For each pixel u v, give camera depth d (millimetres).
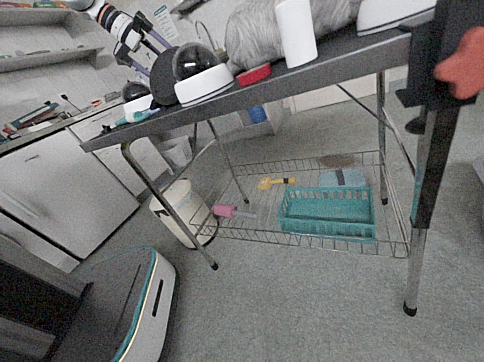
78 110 1864
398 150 1172
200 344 714
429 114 203
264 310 729
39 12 1524
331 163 1303
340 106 2029
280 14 240
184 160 2223
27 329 584
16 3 1458
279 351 618
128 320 611
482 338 496
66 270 1327
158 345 652
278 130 2108
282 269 832
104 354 552
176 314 839
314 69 227
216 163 1989
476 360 472
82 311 708
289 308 704
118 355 537
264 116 2016
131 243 1387
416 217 277
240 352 652
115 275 800
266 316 710
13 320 563
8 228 1116
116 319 630
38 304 630
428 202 255
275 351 621
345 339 585
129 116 478
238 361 634
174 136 2560
